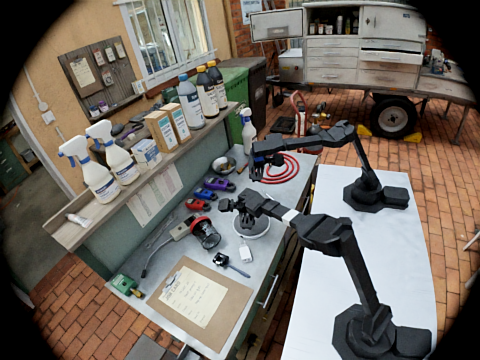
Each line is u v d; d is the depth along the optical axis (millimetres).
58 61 1493
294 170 1201
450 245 1564
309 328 657
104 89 1890
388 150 2624
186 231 954
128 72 2056
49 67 1446
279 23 2404
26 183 3409
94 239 773
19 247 2234
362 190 958
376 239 854
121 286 777
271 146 772
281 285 1390
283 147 780
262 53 4491
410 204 955
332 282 757
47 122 1543
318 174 1208
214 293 746
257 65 2745
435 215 1805
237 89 2497
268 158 851
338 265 801
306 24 2392
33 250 2173
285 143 773
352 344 564
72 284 1802
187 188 1195
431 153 2462
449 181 2075
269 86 4678
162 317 706
